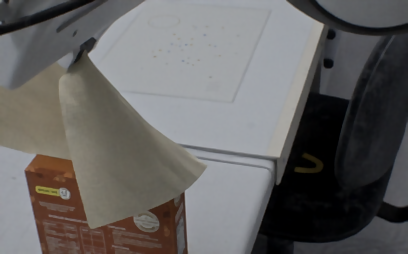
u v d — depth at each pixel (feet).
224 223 2.331
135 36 3.536
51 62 1.337
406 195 6.809
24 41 1.171
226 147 2.676
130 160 1.666
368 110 3.466
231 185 2.505
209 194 2.465
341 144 3.567
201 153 2.679
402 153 7.419
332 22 0.898
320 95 5.045
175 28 3.601
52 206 1.939
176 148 1.860
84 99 1.585
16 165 2.644
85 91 1.583
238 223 2.328
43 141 1.969
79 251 2.010
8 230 2.323
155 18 3.720
